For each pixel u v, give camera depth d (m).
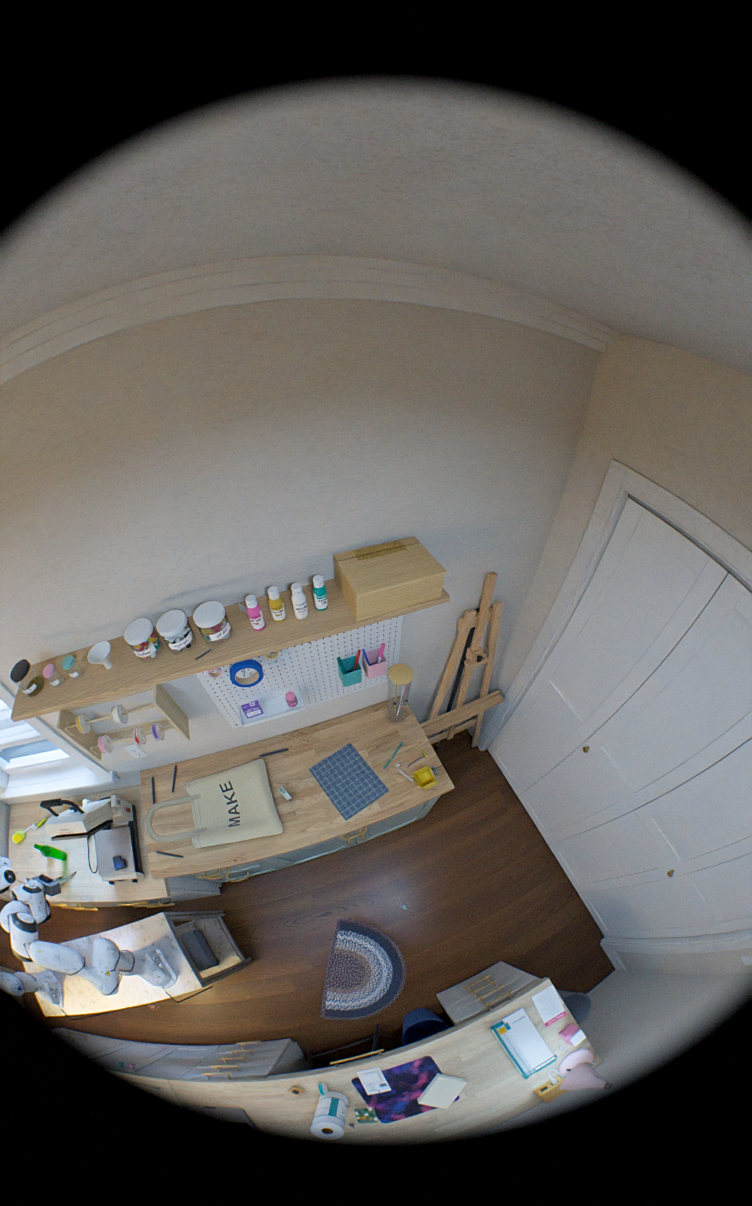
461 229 0.255
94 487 0.547
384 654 1.359
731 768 0.673
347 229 0.275
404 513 0.965
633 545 0.987
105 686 0.688
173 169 0.069
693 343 0.411
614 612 1.140
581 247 0.217
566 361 0.777
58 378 0.360
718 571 0.693
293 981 1.151
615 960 1.043
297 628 0.867
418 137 0.075
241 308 0.453
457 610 1.401
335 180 0.142
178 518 0.696
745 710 0.642
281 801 1.270
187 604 0.859
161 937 0.809
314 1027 0.917
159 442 0.565
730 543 0.605
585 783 1.435
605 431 0.902
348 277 0.450
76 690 0.665
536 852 1.778
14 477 0.418
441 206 0.195
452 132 0.065
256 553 0.855
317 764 1.407
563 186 0.102
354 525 0.925
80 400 0.417
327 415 0.687
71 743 0.975
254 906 1.494
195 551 0.771
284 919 1.457
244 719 1.187
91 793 1.243
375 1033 0.861
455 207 0.193
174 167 0.067
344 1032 0.905
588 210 0.127
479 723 2.109
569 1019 0.561
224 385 0.550
